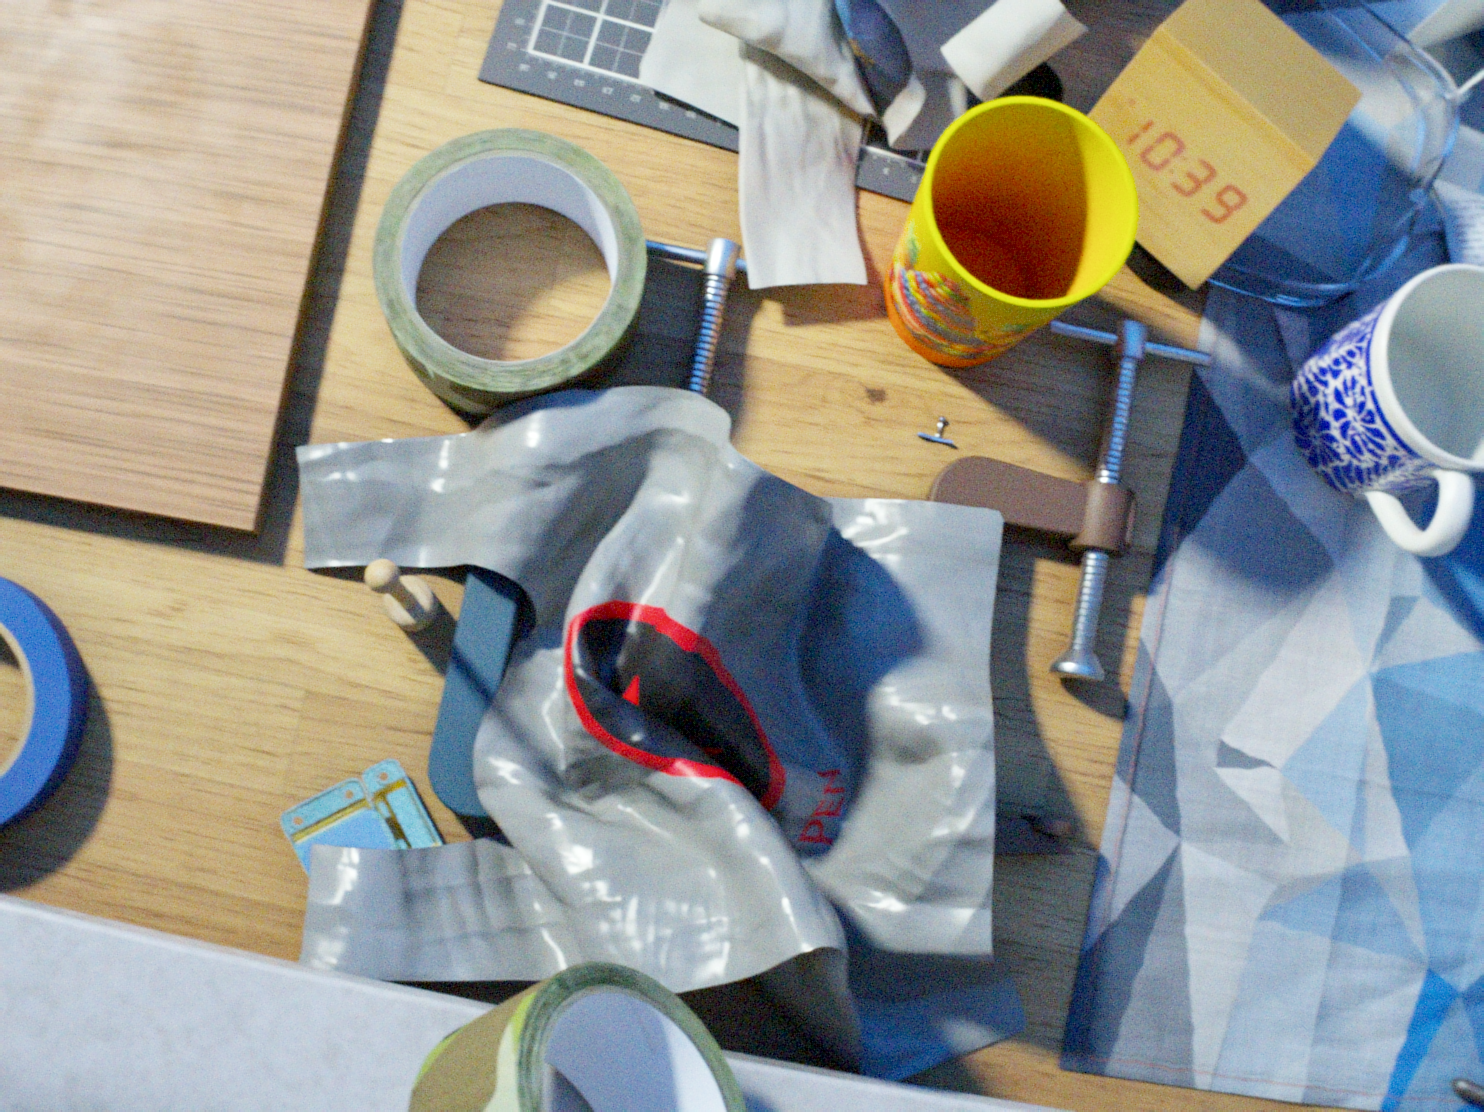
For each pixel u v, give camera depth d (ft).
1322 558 2.366
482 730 2.179
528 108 2.367
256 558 2.256
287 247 2.255
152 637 2.231
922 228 2.002
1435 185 2.437
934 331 2.216
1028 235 2.301
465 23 2.378
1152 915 2.280
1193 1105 2.254
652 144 2.374
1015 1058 2.245
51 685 2.132
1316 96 2.154
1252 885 2.296
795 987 2.071
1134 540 2.352
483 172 2.211
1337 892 2.299
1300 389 2.347
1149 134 2.160
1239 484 2.370
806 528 2.069
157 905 2.186
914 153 2.392
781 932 1.920
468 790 2.182
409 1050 1.987
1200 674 2.329
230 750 2.220
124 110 2.263
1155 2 2.465
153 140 2.261
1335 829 2.311
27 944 1.967
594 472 2.184
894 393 2.353
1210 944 2.281
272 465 2.256
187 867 2.195
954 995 2.225
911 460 2.342
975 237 2.384
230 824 2.207
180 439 2.210
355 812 2.203
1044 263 2.290
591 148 2.366
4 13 2.269
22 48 2.264
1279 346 2.402
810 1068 2.064
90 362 2.214
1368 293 2.426
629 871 2.044
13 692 2.207
